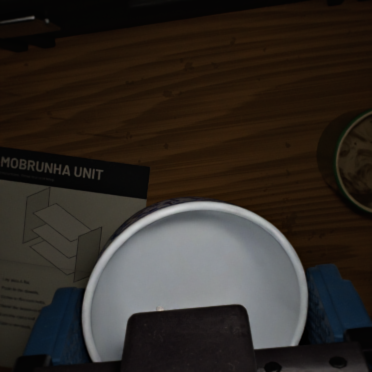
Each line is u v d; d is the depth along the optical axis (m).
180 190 0.530
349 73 0.508
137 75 0.520
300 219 0.525
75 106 0.527
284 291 0.233
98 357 0.211
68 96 0.527
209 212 0.247
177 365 0.133
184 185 0.529
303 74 0.511
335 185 0.443
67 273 0.543
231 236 0.255
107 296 0.242
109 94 0.524
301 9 0.504
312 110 0.514
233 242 0.256
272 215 0.527
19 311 0.551
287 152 0.519
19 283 0.548
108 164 0.529
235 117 0.519
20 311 0.551
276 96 0.514
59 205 0.536
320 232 0.526
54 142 0.532
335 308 0.191
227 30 0.511
